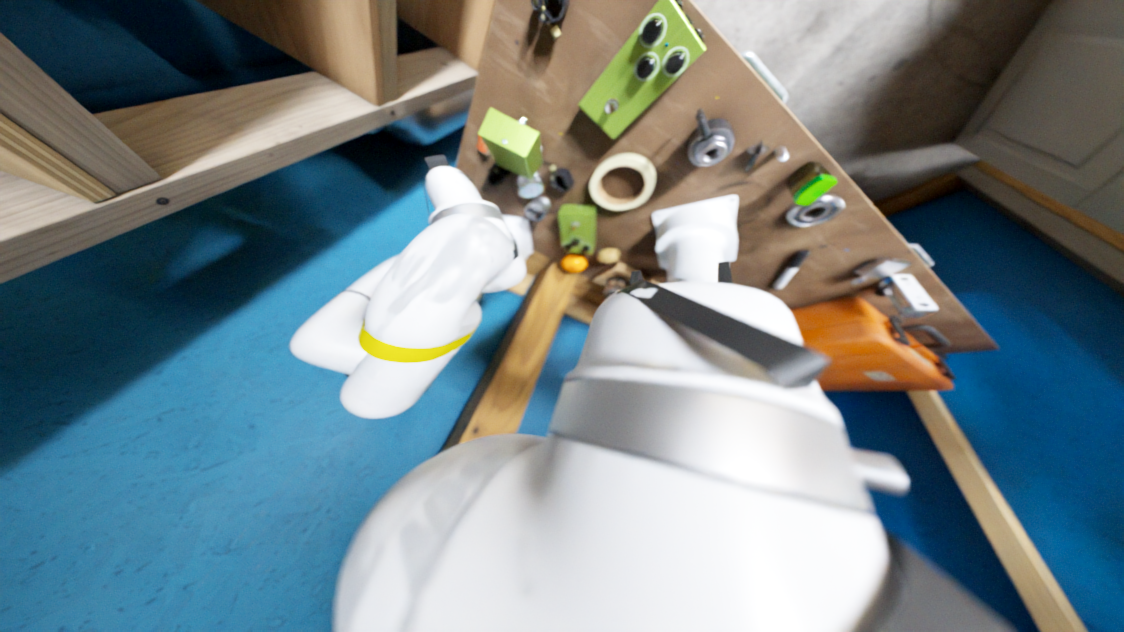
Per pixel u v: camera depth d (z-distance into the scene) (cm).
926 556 58.0
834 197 36.5
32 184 19.5
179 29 52.0
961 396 66.5
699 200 42.9
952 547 56.3
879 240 42.1
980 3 59.9
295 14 31.1
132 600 29.5
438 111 64.2
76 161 18.5
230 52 60.4
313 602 35.3
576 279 69.0
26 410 31.3
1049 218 66.7
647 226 50.3
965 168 86.8
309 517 38.3
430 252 19.4
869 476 5.6
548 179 45.8
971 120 76.4
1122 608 42.6
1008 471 56.3
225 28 57.3
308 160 61.4
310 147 33.7
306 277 51.1
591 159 40.7
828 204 37.5
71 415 32.6
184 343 39.7
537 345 54.3
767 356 5.5
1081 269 63.5
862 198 36.9
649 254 57.2
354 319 33.7
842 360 57.6
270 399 41.5
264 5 31.0
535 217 50.6
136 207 22.7
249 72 64.0
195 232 45.9
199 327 41.2
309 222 55.7
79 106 17.2
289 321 46.9
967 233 83.2
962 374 68.3
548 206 49.8
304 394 43.7
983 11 60.8
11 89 14.9
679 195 42.9
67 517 29.7
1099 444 50.9
